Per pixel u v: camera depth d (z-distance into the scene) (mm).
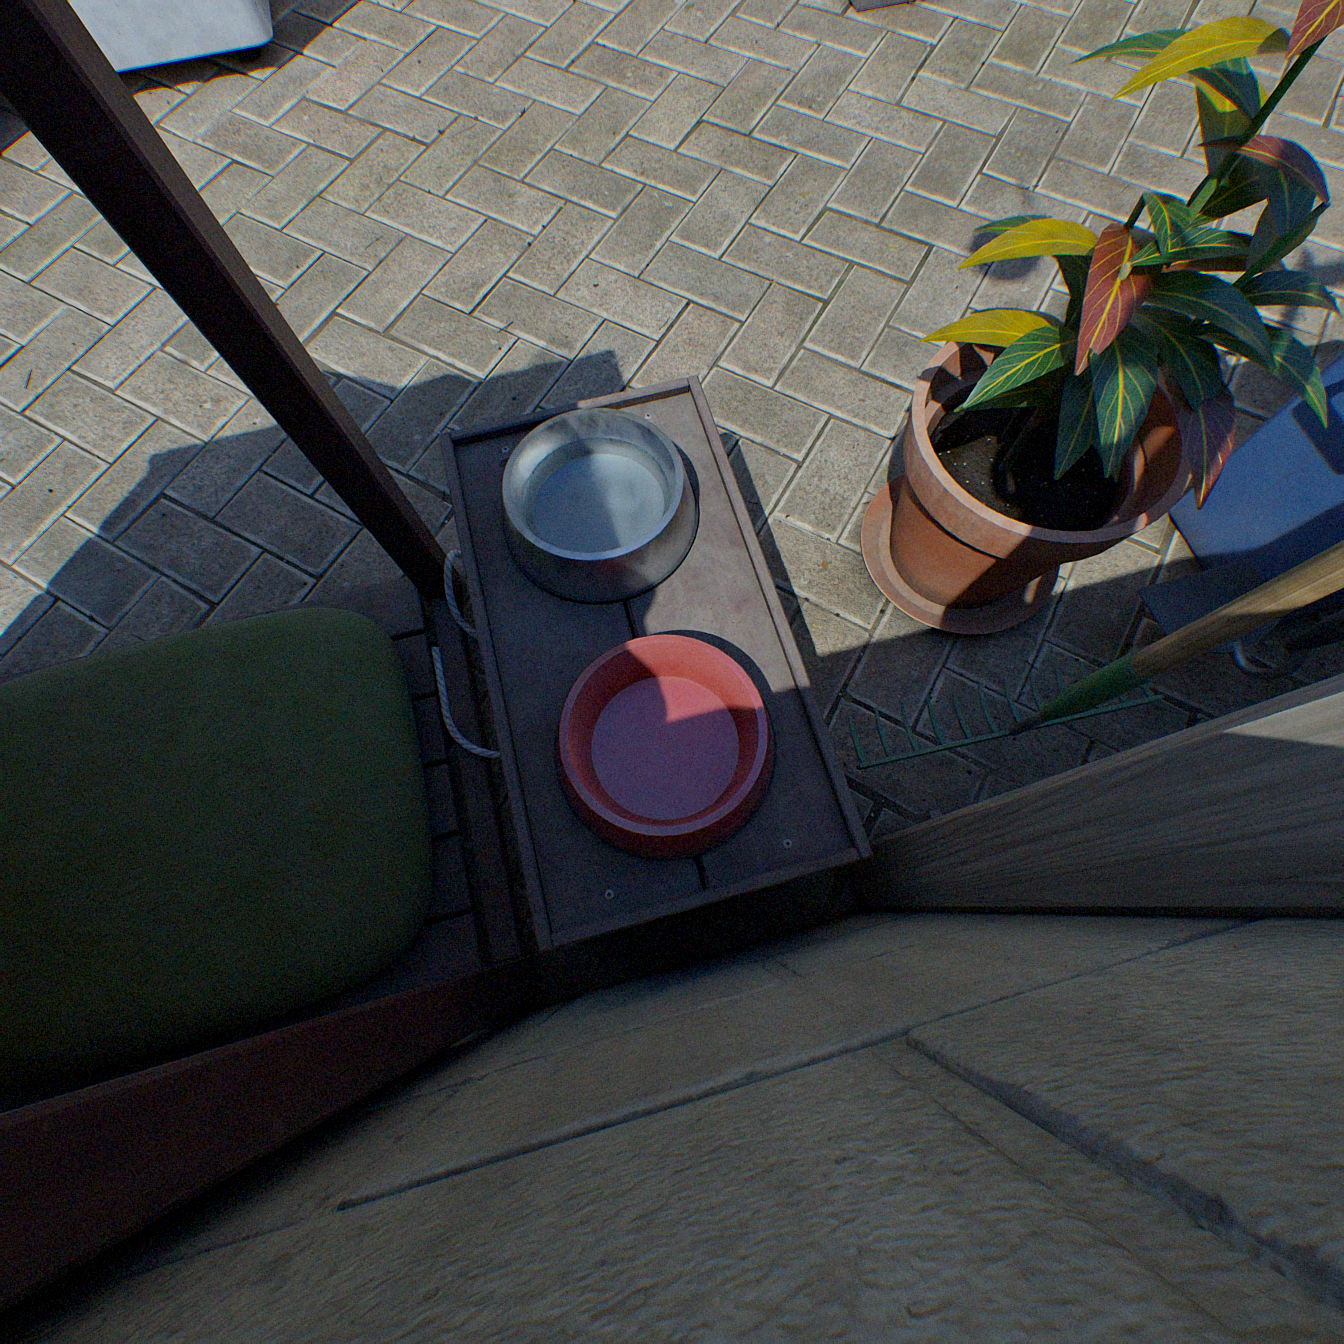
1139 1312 80
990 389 520
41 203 1166
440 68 1270
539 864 566
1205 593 763
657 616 640
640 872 562
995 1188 115
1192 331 537
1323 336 1023
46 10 311
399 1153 256
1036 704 753
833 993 325
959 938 379
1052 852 345
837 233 1108
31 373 1040
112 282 1101
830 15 1303
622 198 1144
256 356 489
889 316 1051
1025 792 358
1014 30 1277
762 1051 252
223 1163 234
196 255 416
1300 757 201
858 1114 166
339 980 649
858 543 914
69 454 987
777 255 1094
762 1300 103
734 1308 103
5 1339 181
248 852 686
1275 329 520
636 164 1172
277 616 776
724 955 707
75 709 737
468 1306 127
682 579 653
